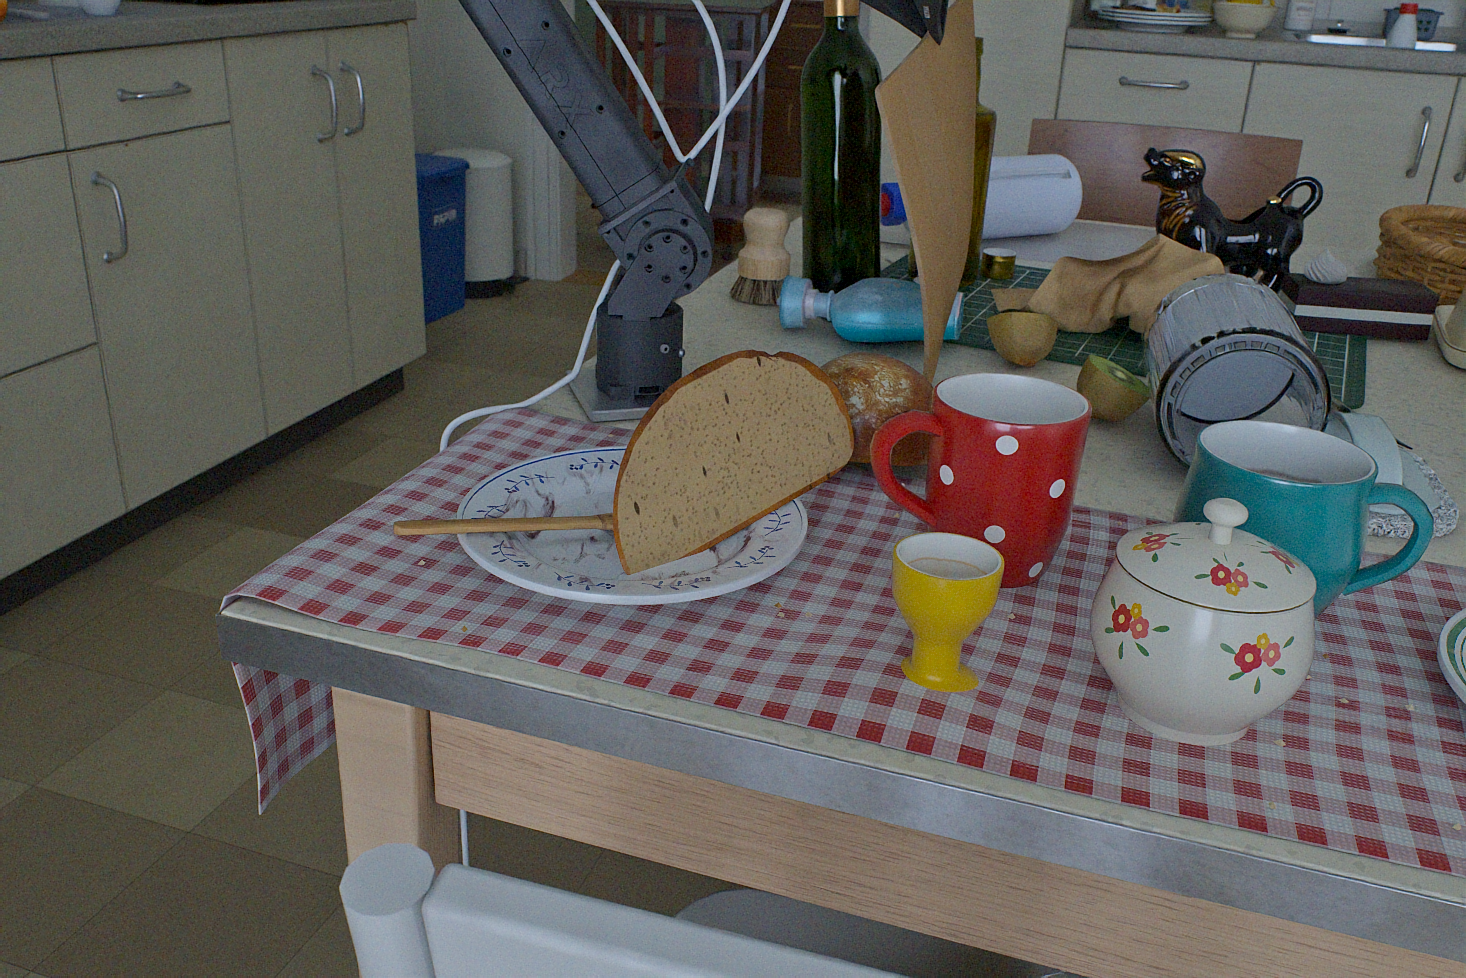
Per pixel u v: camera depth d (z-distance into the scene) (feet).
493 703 1.897
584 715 1.849
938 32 2.909
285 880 5.000
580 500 2.392
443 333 11.575
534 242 13.265
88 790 5.451
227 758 5.698
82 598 6.940
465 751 2.174
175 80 6.968
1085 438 2.119
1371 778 1.732
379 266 9.147
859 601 2.130
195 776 5.570
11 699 6.041
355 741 2.185
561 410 2.906
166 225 7.087
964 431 2.081
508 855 5.190
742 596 2.131
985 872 1.919
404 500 2.390
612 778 2.090
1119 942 1.888
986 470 2.082
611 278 2.974
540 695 1.862
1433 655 2.047
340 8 8.125
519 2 2.580
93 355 6.741
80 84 6.362
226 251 7.589
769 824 2.019
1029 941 1.941
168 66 6.902
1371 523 2.456
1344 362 3.465
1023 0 9.202
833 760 1.736
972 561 1.884
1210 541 1.758
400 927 1.130
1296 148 5.682
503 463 2.590
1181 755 1.763
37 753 5.670
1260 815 1.647
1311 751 1.786
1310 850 1.594
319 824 5.315
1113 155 5.962
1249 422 2.191
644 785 2.073
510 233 12.721
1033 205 4.591
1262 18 8.878
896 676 1.878
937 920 1.983
